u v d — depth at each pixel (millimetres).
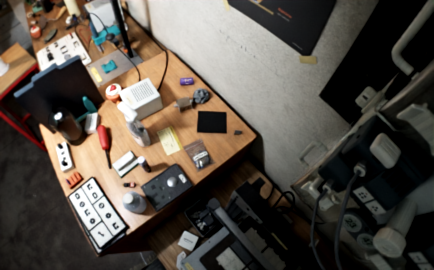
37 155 1654
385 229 177
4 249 1227
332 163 223
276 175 935
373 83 353
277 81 606
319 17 385
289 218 834
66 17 1233
